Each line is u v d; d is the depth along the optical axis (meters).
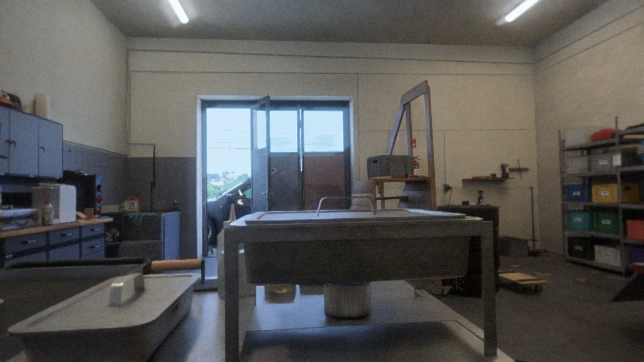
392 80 6.732
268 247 0.507
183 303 0.689
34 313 0.853
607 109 5.424
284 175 6.839
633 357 2.417
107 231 4.770
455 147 6.806
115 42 5.889
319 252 0.515
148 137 6.268
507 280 4.531
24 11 3.833
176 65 6.358
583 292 3.950
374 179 3.704
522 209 6.892
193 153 6.333
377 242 0.523
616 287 4.129
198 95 6.407
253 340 0.591
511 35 6.509
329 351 0.545
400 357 0.521
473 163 6.829
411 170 4.224
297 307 0.684
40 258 3.108
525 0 5.264
